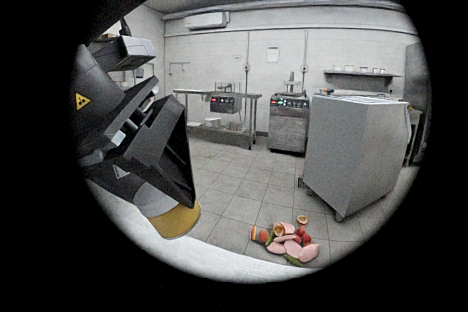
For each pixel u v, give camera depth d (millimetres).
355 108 1092
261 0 3014
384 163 1212
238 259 226
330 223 1222
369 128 1043
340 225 1189
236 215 1325
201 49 3527
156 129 110
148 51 168
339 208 1185
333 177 1268
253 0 3029
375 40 2535
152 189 141
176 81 3839
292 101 2384
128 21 2823
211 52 3465
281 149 2500
